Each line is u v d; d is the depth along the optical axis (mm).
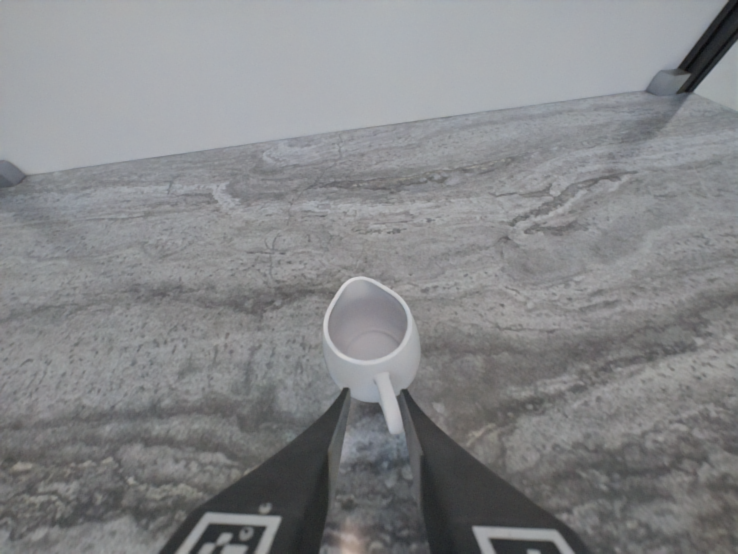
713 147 420
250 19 385
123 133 482
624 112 505
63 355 278
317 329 276
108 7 355
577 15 436
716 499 180
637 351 241
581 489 188
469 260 317
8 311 318
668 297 271
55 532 193
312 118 508
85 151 497
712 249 303
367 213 380
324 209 392
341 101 491
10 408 249
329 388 240
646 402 217
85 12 356
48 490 208
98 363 270
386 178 428
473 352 251
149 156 521
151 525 192
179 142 508
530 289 288
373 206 389
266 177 454
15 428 238
